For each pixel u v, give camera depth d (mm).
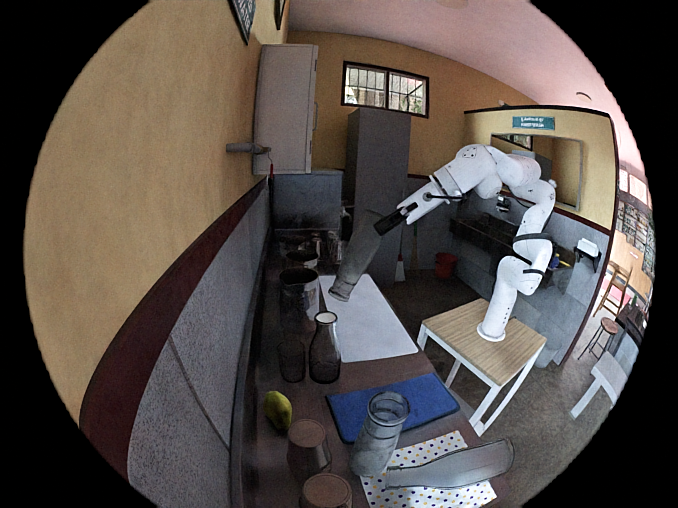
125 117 118
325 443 292
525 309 2024
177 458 137
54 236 62
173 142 220
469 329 883
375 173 2365
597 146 1003
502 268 764
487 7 952
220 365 370
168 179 222
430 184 503
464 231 2491
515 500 420
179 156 243
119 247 138
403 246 3269
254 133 772
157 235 205
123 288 141
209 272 367
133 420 98
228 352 436
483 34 1505
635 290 2244
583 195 1298
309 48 687
